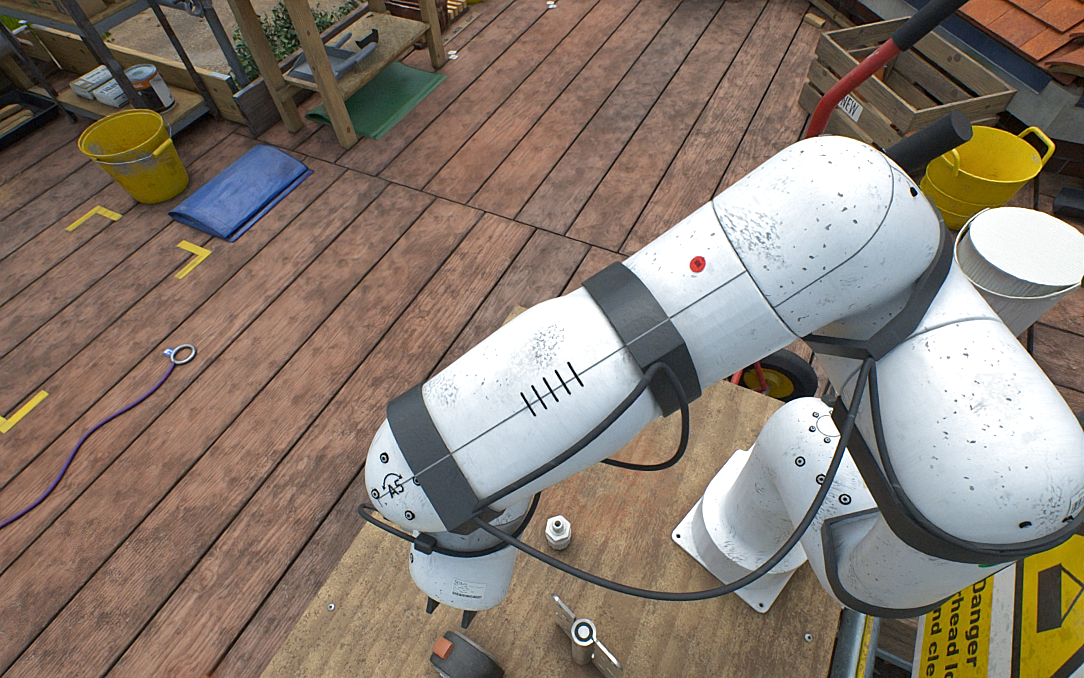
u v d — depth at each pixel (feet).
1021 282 4.908
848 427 0.834
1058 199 6.899
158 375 6.095
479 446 0.844
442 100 8.929
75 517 5.207
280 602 4.691
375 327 6.333
